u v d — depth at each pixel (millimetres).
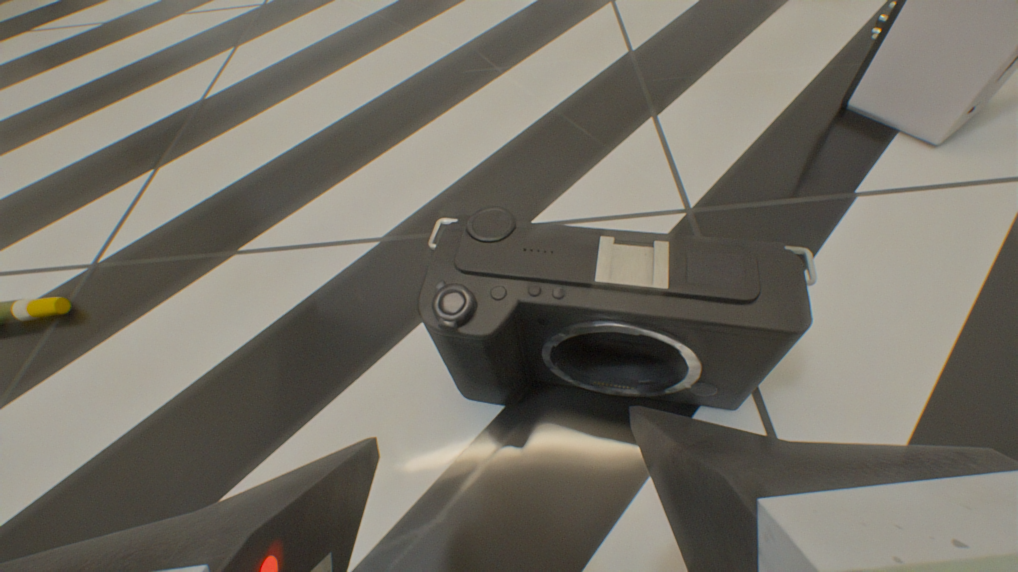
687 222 228
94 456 187
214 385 200
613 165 259
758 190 236
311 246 245
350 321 213
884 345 181
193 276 240
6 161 323
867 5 332
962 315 185
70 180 302
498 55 344
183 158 305
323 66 360
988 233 207
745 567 59
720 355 137
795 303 124
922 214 217
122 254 256
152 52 404
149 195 285
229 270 240
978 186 223
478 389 167
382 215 254
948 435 160
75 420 197
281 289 229
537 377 180
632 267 139
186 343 215
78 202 287
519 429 175
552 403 180
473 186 260
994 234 206
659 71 310
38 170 313
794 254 136
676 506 86
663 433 89
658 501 156
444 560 152
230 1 456
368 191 267
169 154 309
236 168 292
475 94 316
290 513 73
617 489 160
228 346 212
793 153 250
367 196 264
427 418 182
